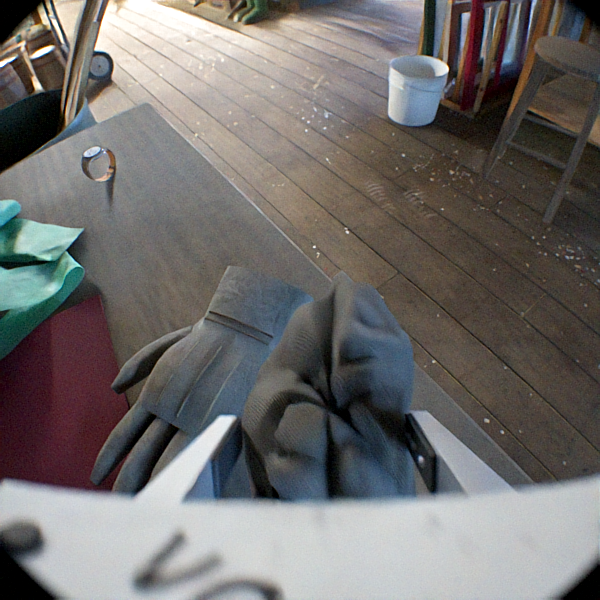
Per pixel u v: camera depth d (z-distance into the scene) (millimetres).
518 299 1198
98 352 328
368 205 1504
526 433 949
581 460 889
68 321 350
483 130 1786
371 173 1624
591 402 976
